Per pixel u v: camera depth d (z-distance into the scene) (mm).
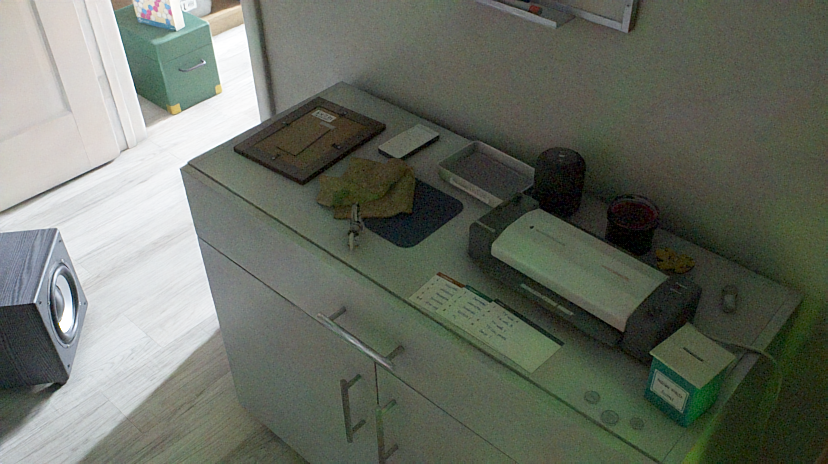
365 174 1405
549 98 1356
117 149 2805
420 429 1320
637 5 1156
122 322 2211
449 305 1173
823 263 1156
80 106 2629
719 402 1032
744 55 1082
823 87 1031
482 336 1125
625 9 1155
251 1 1792
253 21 1825
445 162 1421
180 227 2529
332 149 1479
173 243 2469
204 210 1484
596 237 1237
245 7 1826
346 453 1599
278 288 1430
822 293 1182
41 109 2538
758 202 1180
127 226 2538
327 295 1311
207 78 3096
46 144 2602
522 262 1160
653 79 1198
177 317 2223
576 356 1096
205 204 1467
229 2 3629
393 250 1273
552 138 1397
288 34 1786
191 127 2986
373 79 1658
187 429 1930
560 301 1131
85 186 2708
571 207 1301
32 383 2001
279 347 1564
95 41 2613
